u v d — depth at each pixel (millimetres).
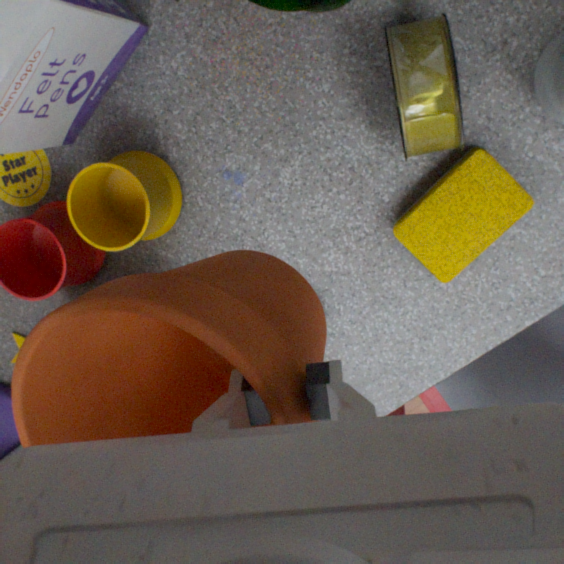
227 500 195
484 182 525
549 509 176
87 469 214
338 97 558
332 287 603
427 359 605
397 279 590
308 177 580
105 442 226
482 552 157
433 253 547
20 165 625
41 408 304
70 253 574
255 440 215
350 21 541
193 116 584
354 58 548
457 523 180
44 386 302
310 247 597
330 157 572
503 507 182
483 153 520
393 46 461
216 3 555
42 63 456
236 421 253
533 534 171
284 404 247
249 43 559
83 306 257
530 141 540
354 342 613
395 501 186
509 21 520
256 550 161
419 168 562
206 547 184
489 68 531
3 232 578
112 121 599
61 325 270
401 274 588
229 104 576
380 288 595
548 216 553
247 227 602
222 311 258
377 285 595
